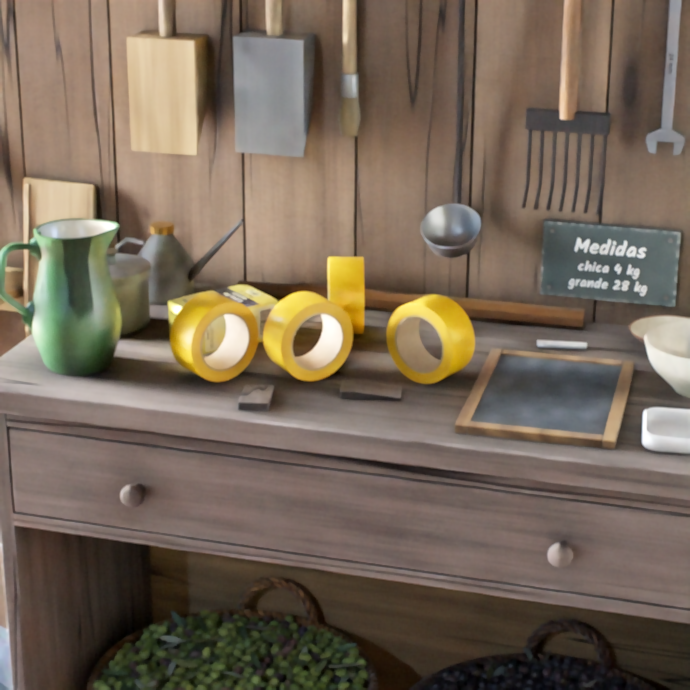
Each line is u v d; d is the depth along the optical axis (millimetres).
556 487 2025
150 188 2589
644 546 2018
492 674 2564
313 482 2120
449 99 2402
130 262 2389
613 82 2326
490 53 2362
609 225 2387
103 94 2557
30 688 2387
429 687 2525
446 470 2060
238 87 2426
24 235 2650
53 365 2223
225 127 2518
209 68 2493
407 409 2123
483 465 2015
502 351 2291
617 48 2308
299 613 2749
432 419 2092
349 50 2381
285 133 2429
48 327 2190
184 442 2155
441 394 2175
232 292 2374
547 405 2114
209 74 2496
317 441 2070
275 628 2672
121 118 2563
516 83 2366
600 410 2099
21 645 2349
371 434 2047
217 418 2100
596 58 2321
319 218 2525
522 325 2425
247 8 2443
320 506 2129
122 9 2500
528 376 2209
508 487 2043
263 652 2586
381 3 2382
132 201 2606
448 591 2653
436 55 2385
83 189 2605
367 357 2298
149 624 2824
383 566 2135
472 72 2379
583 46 2320
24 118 2611
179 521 2200
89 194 2604
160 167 2572
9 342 2762
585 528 2032
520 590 2088
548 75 2349
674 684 2593
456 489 2065
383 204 2487
